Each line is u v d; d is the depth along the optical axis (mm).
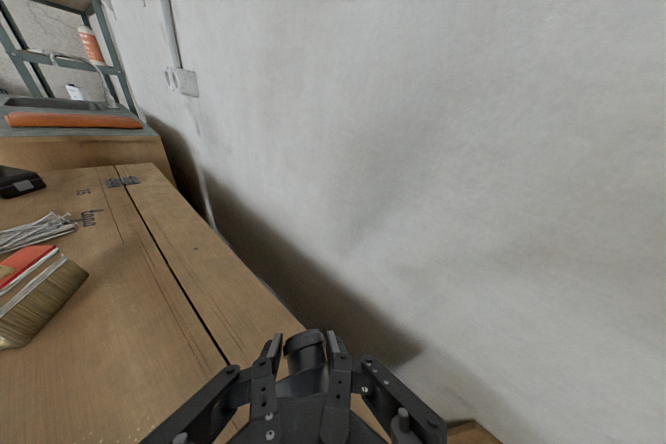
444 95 170
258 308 264
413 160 211
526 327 198
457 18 143
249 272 314
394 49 180
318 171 313
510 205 169
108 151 525
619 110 109
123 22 679
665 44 89
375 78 202
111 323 202
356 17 189
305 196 361
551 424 216
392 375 97
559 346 183
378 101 210
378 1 171
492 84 146
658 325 129
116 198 388
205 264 305
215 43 356
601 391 170
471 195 187
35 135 399
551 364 194
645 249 122
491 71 143
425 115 186
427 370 330
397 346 359
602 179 126
